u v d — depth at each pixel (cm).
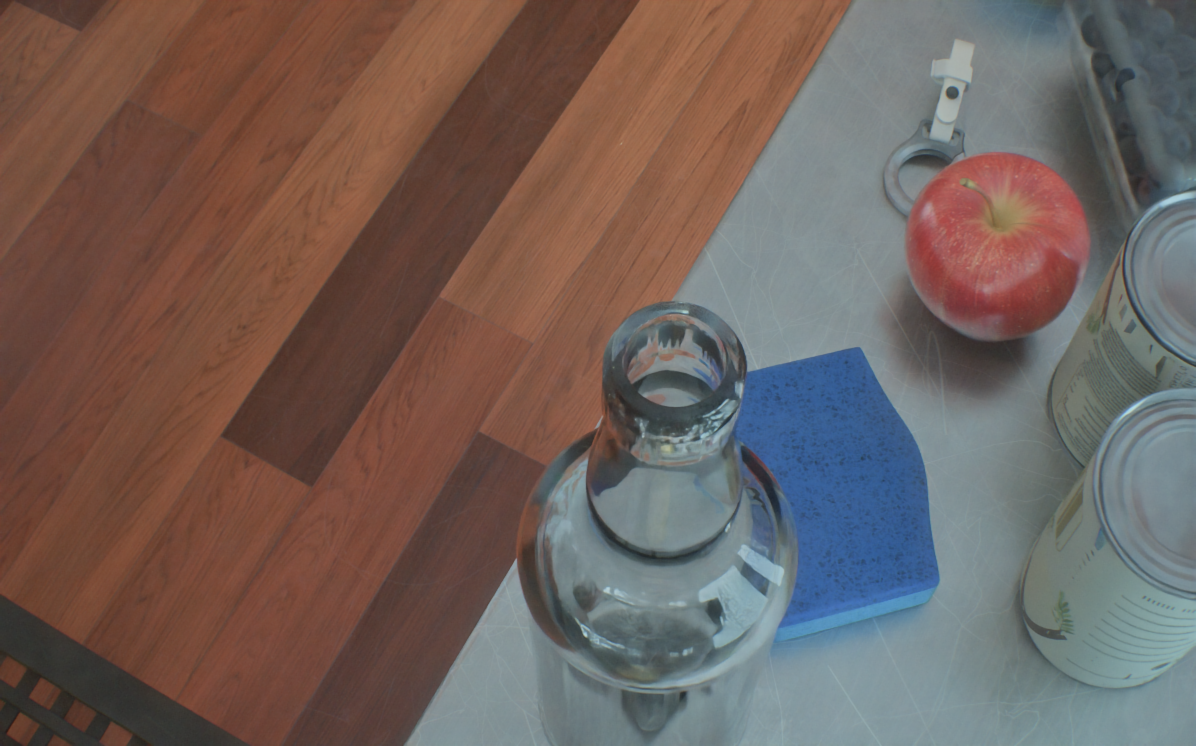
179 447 152.1
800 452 62.1
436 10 173.6
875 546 60.5
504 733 60.3
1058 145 71.2
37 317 158.1
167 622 144.8
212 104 168.6
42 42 172.6
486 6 173.7
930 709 60.6
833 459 62.0
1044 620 59.5
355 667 143.2
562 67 170.2
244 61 171.0
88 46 172.2
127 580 146.5
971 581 62.7
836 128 71.5
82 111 168.5
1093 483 52.3
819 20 172.9
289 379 155.1
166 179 164.7
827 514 61.0
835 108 72.0
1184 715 60.3
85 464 151.4
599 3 173.9
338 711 141.5
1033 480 64.5
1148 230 56.7
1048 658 60.9
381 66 170.5
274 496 150.1
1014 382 66.3
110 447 152.1
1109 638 56.1
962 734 60.1
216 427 153.0
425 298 158.7
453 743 60.1
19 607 145.0
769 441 62.3
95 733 140.2
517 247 161.1
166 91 169.5
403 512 149.4
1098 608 54.9
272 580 146.6
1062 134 71.5
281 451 152.0
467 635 144.5
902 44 73.5
